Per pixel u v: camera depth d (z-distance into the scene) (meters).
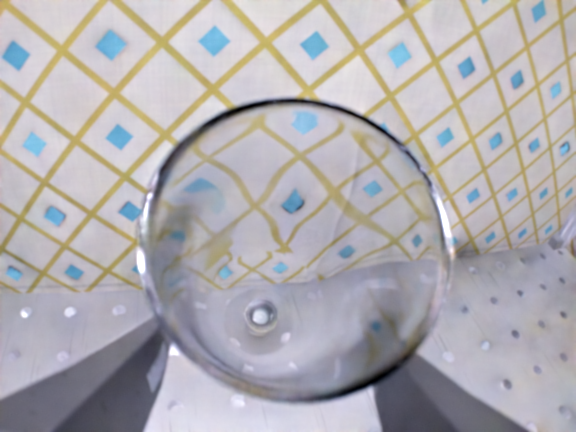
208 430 0.250
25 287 0.314
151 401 0.083
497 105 0.302
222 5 0.209
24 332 0.284
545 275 0.425
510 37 0.259
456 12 0.239
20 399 0.050
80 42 0.200
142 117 0.244
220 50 0.228
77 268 0.314
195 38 0.219
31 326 0.291
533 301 0.385
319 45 0.240
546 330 0.349
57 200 0.266
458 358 0.320
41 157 0.241
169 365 0.290
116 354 0.072
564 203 0.433
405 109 0.287
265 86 0.251
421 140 0.310
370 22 0.235
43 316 0.303
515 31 0.255
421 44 0.252
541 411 0.270
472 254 0.442
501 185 0.373
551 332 0.347
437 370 0.075
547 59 0.279
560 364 0.312
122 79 0.224
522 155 0.351
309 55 0.243
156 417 0.251
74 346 0.286
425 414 0.065
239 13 0.215
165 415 0.254
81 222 0.285
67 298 0.325
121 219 0.293
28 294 0.318
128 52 0.213
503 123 0.317
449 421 0.057
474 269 0.426
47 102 0.217
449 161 0.333
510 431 0.052
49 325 0.297
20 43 0.187
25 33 0.184
